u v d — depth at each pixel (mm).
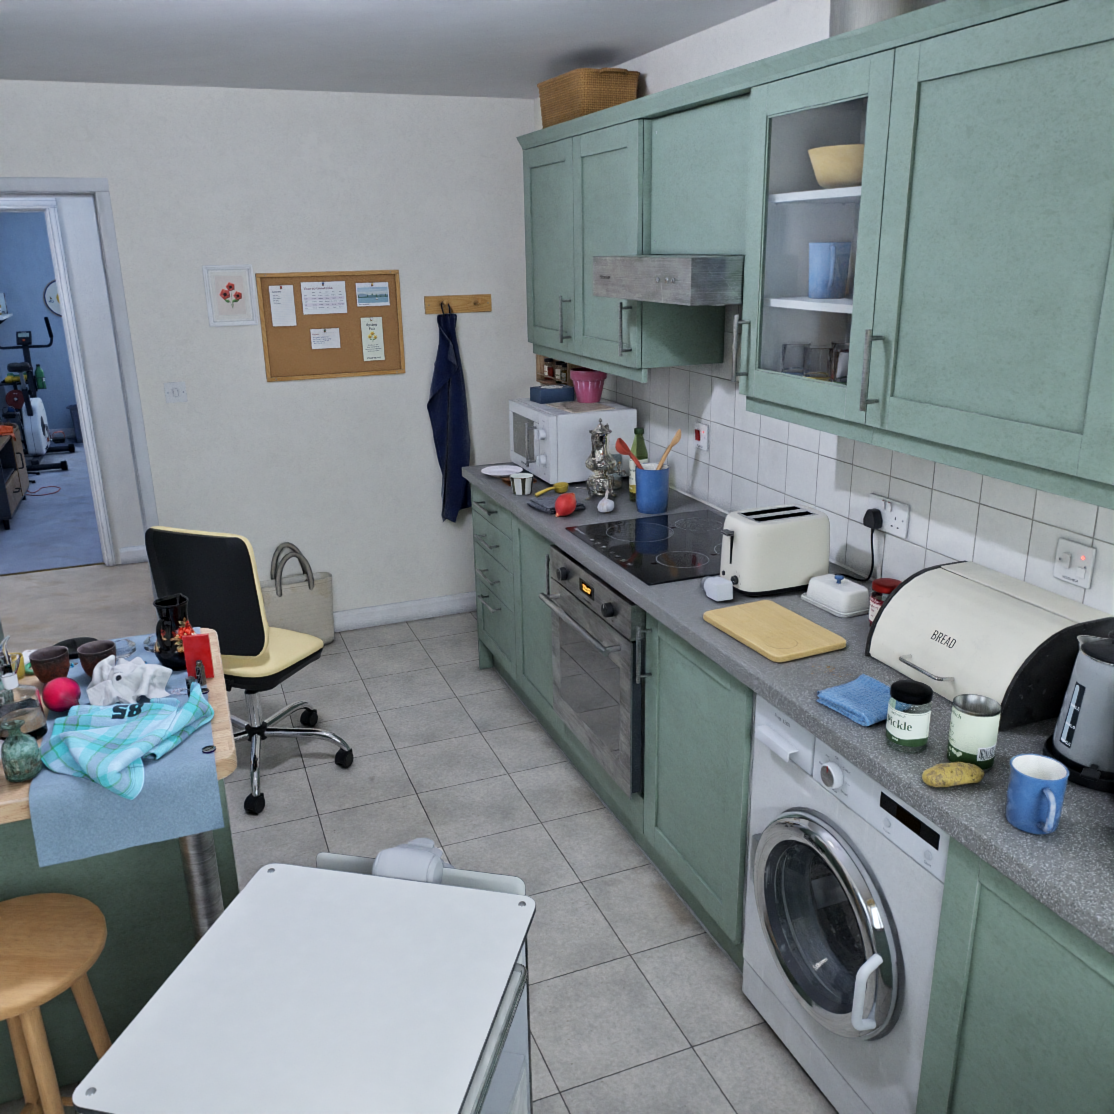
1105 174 1469
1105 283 1484
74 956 1642
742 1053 2220
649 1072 2173
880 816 1773
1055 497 1996
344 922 1357
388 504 4633
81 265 5277
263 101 3963
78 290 5305
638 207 2882
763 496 3013
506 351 4637
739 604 2419
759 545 2421
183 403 4171
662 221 2841
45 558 5914
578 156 3224
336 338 4316
